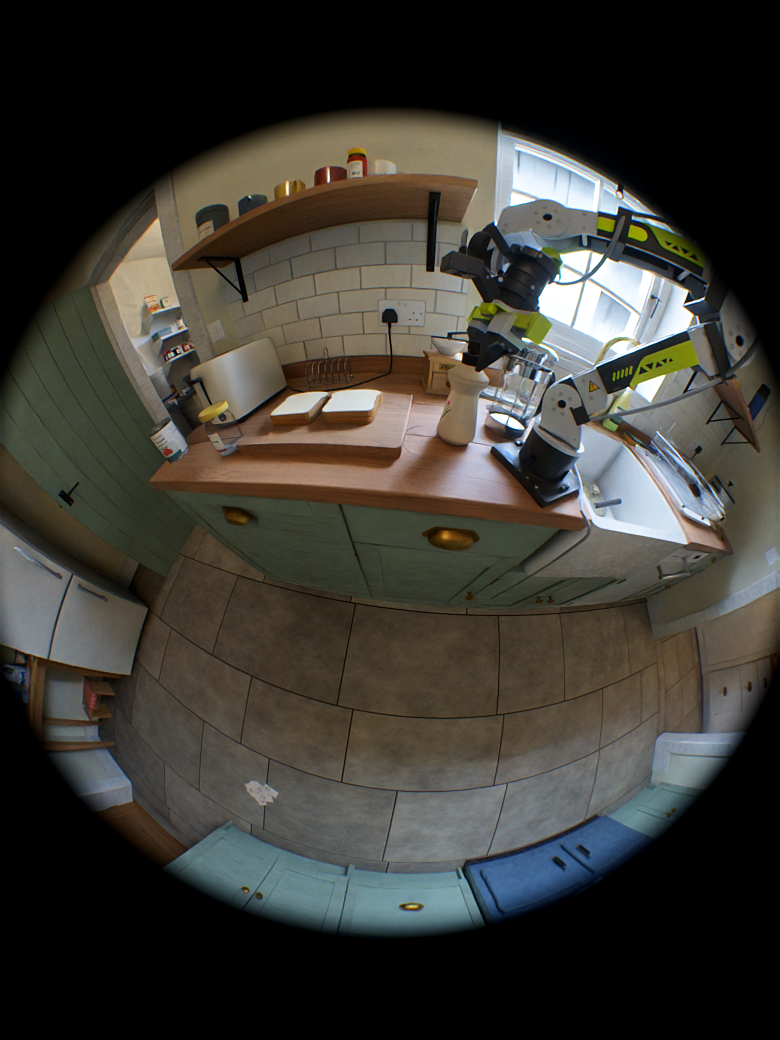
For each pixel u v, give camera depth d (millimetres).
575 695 634
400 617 997
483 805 350
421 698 757
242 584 1071
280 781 436
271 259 249
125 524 676
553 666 767
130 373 446
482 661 843
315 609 1014
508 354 183
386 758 575
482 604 858
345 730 659
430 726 671
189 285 219
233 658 810
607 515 546
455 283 326
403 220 178
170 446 324
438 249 246
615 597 725
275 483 286
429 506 284
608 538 266
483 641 903
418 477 286
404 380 545
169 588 993
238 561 1161
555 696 663
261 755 513
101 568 661
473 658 857
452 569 525
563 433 210
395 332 487
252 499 354
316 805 374
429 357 397
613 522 253
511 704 690
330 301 403
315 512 362
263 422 365
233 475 303
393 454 299
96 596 404
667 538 223
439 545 356
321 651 887
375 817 351
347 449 304
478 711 694
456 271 121
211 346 473
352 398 345
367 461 307
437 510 289
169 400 1007
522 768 451
